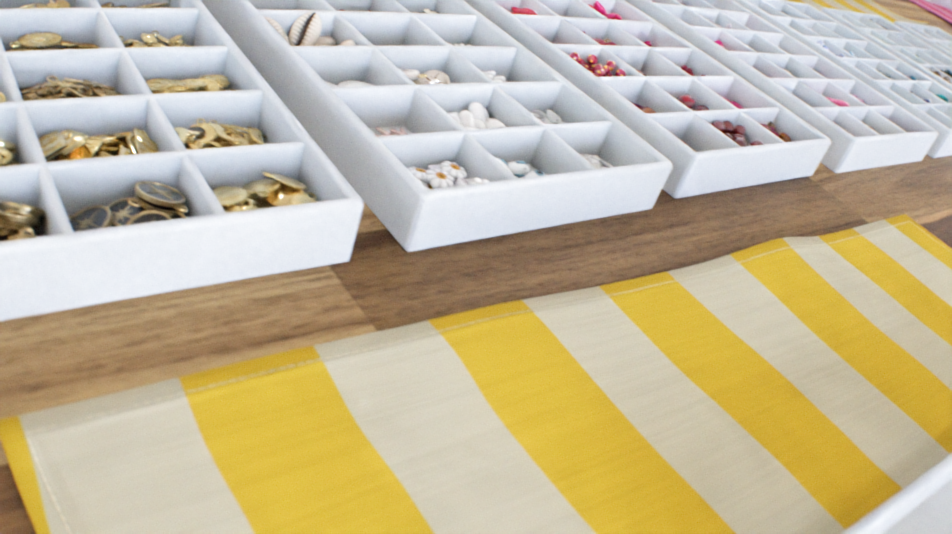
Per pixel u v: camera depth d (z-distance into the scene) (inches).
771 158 15.37
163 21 12.12
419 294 9.88
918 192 18.72
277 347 8.46
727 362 10.61
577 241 11.97
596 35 18.56
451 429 8.21
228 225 8.46
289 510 6.86
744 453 9.33
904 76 24.62
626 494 8.26
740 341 11.06
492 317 9.72
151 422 7.11
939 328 13.40
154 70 11.15
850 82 21.57
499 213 11.06
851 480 9.52
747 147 14.65
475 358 9.07
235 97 10.67
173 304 8.46
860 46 26.67
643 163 13.34
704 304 11.50
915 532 8.87
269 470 7.12
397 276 10.02
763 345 11.17
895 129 19.60
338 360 8.48
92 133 9.76
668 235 12.99
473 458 8.00
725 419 9.71
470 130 11.84
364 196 10.99
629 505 8.16
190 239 8.28
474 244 11.09
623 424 9.05
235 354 8.19
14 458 6.34
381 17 14.52
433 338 9.17
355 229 9.63
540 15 17.18
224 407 7.52
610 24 18.52
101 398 7.13
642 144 13.31
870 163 18.63
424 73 13.92
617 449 8.71
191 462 6.91
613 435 8.86
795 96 18.29
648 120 14.23
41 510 6.07
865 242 15.12
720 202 14.59
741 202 14.89
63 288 7.71
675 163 13.93
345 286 9.57
